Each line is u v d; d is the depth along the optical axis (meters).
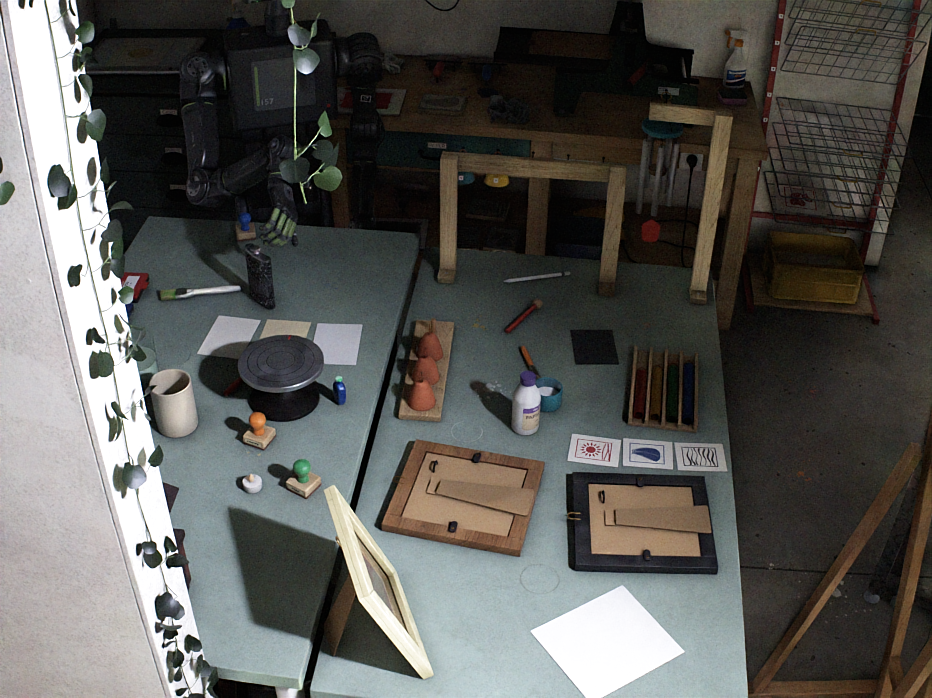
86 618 1.515
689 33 3.943
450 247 2.790
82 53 1.108
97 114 1.149
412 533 2.129
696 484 2.227
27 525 1.405
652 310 2.735
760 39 3.917
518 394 2.318
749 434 3.612
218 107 3.716
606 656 1.911
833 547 3.211
